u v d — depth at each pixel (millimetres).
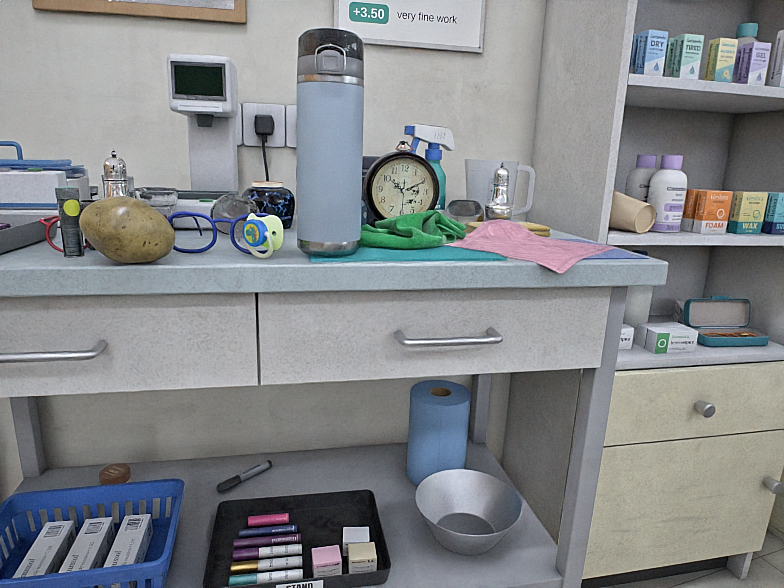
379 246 715
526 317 722
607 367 788
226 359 652
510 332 723
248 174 1095
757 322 1229
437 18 1082
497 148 1188
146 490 959
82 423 1156
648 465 1097
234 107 884
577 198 1024
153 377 639
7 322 589
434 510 1020
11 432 1129
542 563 919
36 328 597
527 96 1172
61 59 974
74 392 624
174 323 628
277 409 1241
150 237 562
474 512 1039
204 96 839
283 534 965
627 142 1238
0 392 607
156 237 567
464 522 1015
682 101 1086
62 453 1164
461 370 722
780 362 1115
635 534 1140
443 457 1095
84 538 874
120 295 607
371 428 1304
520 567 909
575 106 1023
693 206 1059
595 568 1142
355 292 663
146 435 1192
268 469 1170
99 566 855
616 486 1094
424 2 1069
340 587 845
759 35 1203
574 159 1031
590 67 970
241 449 1248
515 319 719
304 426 1266
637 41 954
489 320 711
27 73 969
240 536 948
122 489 948
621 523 1124
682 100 1070
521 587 873
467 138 1169
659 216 1021
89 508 1016
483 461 1231
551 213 1125
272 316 650
